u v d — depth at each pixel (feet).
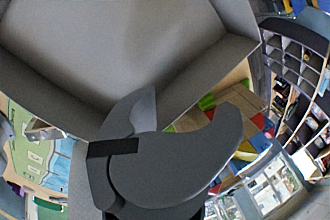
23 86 0.299
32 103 0.325
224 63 0.526
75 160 0.680
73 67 0.498
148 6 0.430
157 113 0.686
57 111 0.440
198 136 0.225
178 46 0.613
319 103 1.974
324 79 1.291
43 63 0.400
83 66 0.519
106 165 0.176
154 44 0.572
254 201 7.550
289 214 4.142
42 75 0.434
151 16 0.469
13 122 0.455
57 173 1.008
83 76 0.552
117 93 0.689
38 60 0.374
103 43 0.486
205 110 0.851
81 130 0.507
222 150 0.198
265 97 5.921
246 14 0.345
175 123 0.853
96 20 0.398
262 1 2.131
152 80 0.707
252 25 0.375
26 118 0.512
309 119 3.153
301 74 2.277
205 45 0.645
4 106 0.350
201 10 0.493
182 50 0.635
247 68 0.862
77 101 0.598
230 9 0.400
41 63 0.394
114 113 0.276
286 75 3.215
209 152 0.197
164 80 0.730
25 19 0.175
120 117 0.266
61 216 5.913
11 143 0.521
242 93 0.843
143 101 0.354
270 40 2.939
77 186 0.538
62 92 0.530
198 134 0.228
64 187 1.277
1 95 0.296
